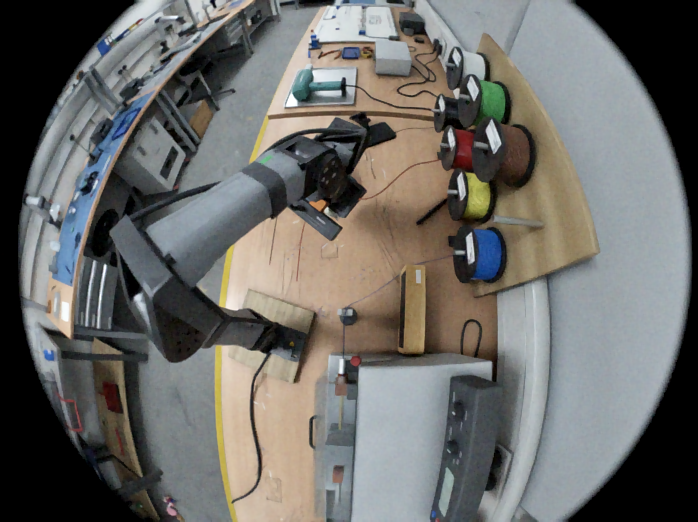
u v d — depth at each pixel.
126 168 1.217
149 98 1.033
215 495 0.996
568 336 0.323
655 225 0.134
